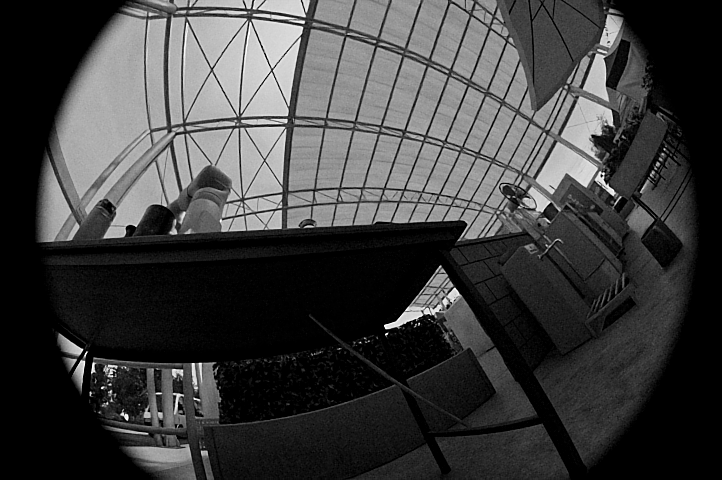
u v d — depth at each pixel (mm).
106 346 341
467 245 1898
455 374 1175
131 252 232
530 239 2437
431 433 498
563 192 3373
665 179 1345
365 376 1147
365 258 490
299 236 372
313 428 776
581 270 1310
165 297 334
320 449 695
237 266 361
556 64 1963
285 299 491
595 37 1524
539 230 1498
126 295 280
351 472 625
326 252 376
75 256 161
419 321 1538
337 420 840
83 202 1445
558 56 1889
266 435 677
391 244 438
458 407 991
